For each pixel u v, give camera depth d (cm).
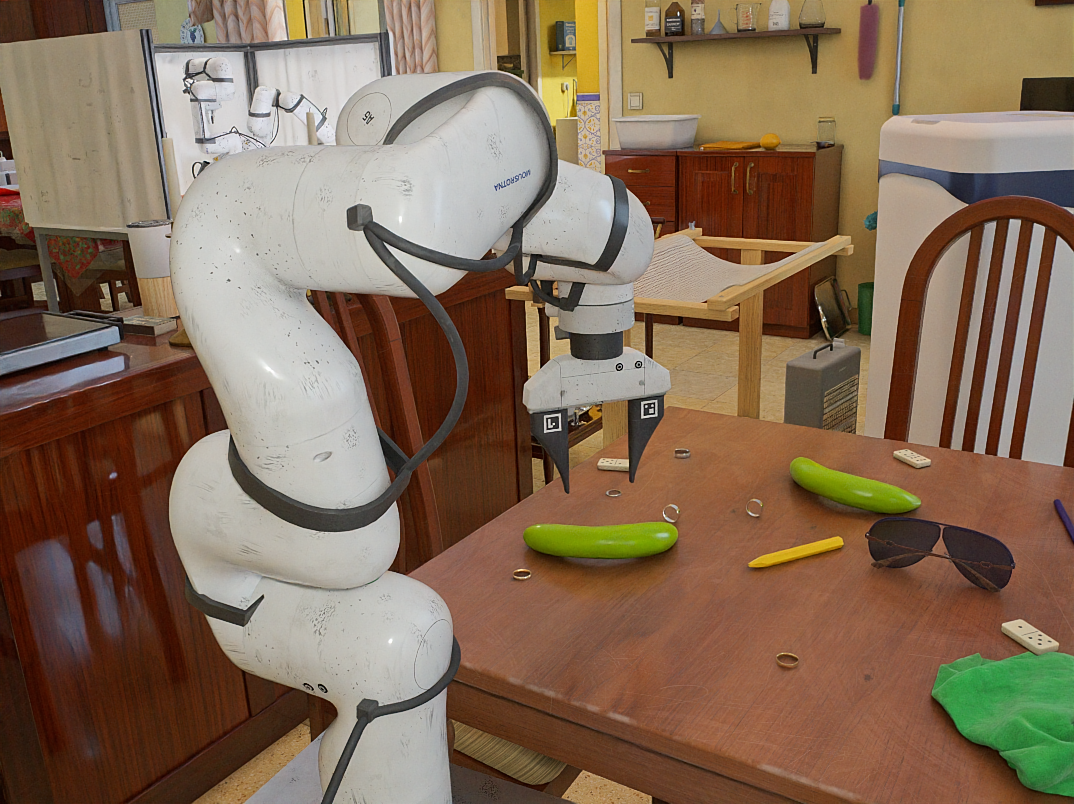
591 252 79.6
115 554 163.5
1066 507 117.6
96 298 532.9
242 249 56.7
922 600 98.8
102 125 373.9
